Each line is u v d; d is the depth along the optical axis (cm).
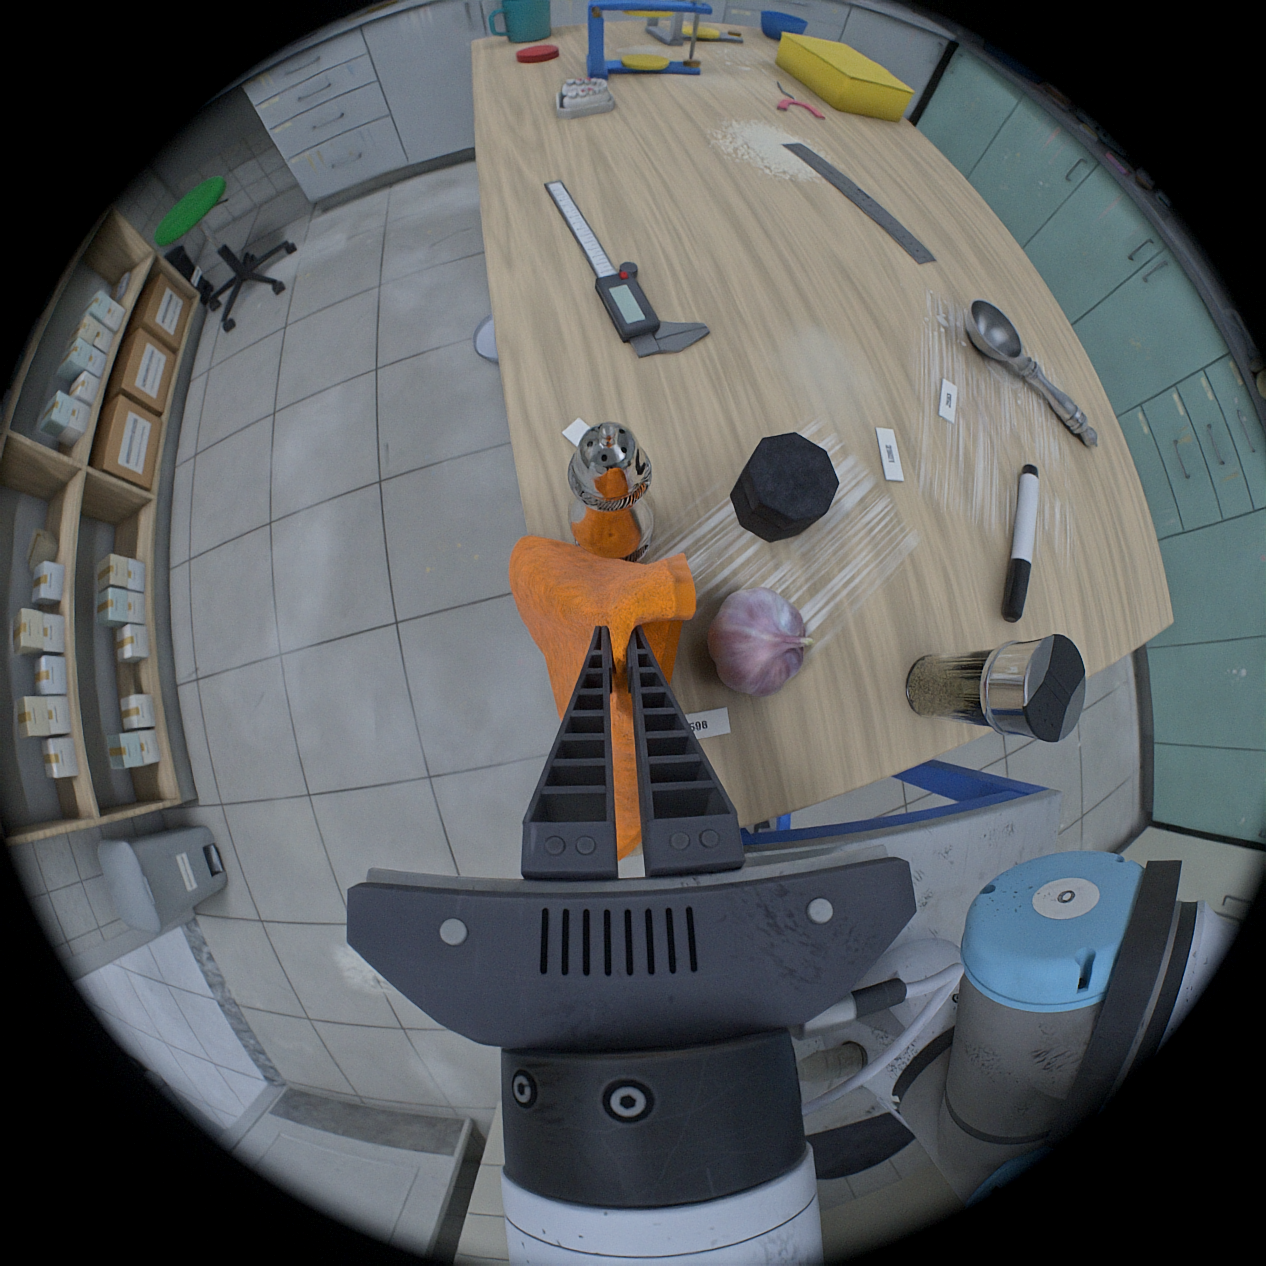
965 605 28.9
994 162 96.3
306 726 109.8
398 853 107.6
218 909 100.6
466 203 129.9
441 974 7.3
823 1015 7.6
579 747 12.7
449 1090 98.1
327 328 122.3
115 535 99.9
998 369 31.5
